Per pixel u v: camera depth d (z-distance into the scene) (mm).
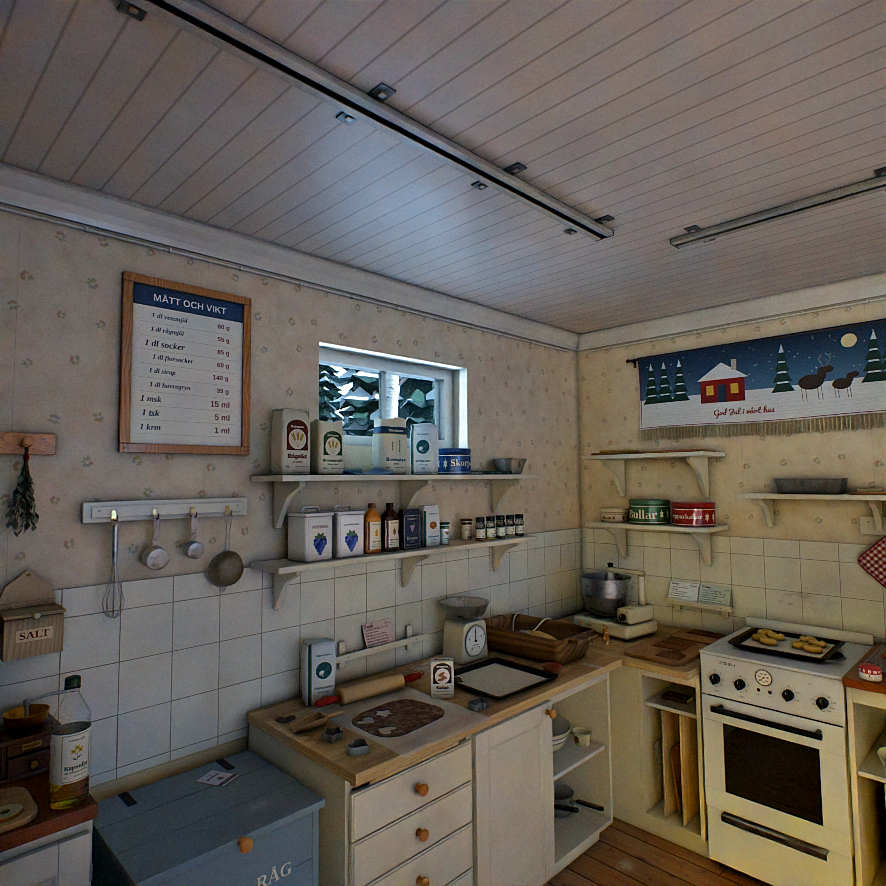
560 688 2263
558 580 3353
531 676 2354
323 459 2140
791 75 1271
